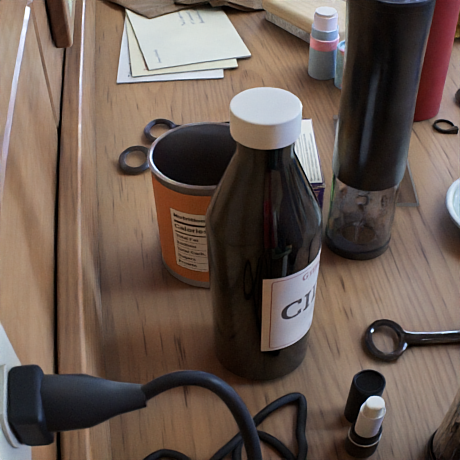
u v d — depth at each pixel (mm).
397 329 523
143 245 598
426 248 589
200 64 779
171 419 483
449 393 491
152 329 538
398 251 587
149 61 782
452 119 711
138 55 796
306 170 553
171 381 259
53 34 570
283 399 483
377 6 405
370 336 520
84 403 252
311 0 820
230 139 536
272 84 756
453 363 509
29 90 450
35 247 414
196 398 495
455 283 562
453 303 548
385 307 547
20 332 340
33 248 407
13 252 351
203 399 495
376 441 443
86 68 671
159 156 523
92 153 642
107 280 572
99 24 859
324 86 753
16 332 331
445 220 611
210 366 514
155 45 806
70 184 521
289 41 819
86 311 455
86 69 670
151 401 494
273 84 756
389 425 475
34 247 410
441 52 646
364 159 499
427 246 590
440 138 690
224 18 847
